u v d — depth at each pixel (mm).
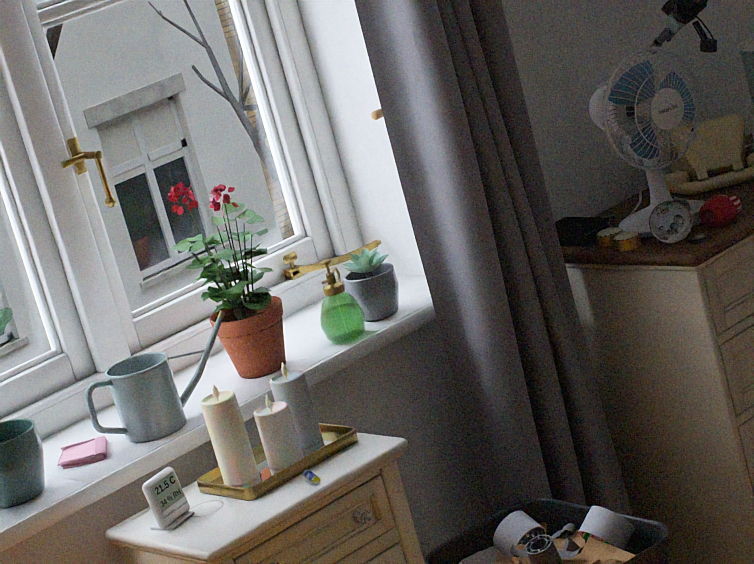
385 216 4074
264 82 4023
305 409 3431
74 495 3329
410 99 3661
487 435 3846
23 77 3616
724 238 3731
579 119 4110
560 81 4070
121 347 3769
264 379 3661
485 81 3681
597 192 4150
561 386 3855
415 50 3593
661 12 4265
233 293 3654
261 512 3224
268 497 3281
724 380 3770
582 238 3907
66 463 3461
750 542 3862
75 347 3735
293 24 4016
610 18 4162
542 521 3677
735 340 3789
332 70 4025
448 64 3592
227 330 3642
